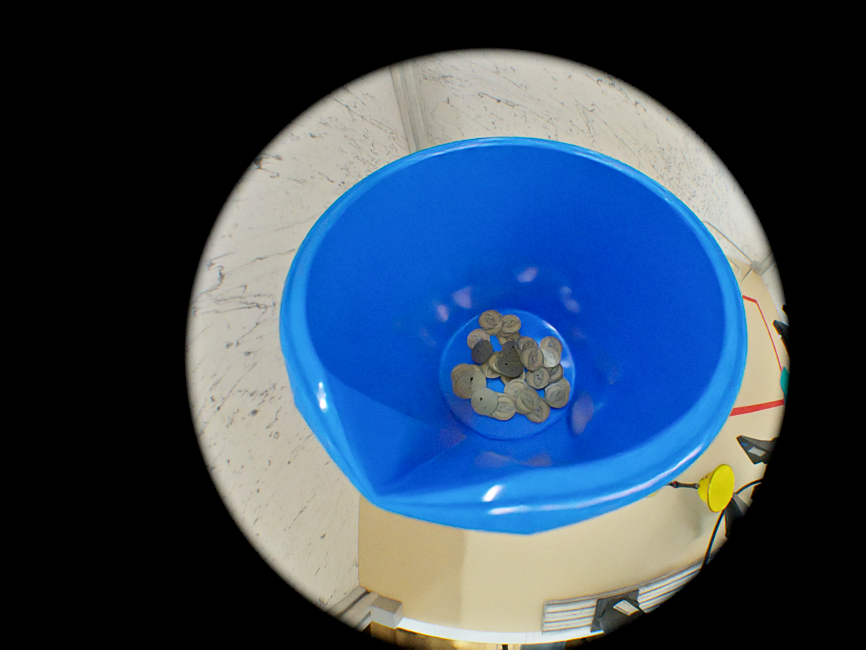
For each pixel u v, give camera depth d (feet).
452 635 0.553
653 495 0.794
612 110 0.791
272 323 0.471
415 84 0.697
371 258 0.515
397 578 0.698
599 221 0.585
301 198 0.476
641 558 0.665
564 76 0.652
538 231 0.762
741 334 0.193
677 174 1.048
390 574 0.706
